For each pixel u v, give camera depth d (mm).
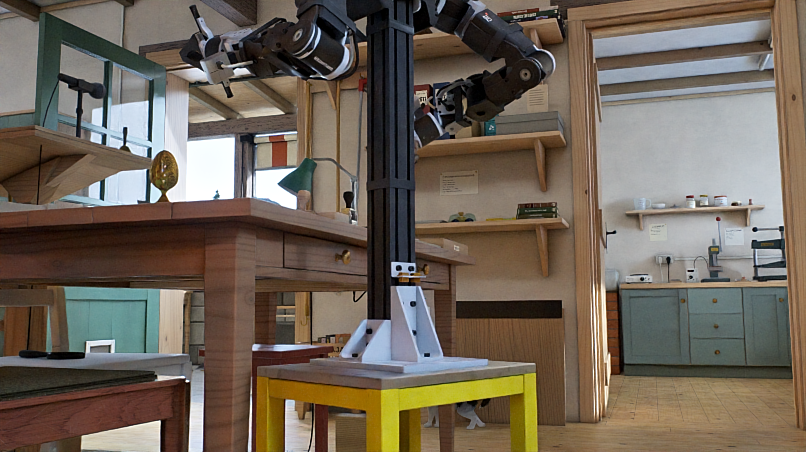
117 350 4116
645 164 6535
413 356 1208
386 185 1281
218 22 4524
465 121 1520
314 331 4119
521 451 1257
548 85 3838
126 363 1661
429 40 3789
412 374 1096
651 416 3792
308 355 2400
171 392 1313
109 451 1917
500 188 3865
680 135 6465
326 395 1124
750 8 3630
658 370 5890
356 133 4157
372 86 1338
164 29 4647
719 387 5076
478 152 3902
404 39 1331
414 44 3846
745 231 6224
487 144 3710
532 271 3769
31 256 1400
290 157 7510
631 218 6528
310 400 1152
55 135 2057
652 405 4204
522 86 1411
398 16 1325
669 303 5859
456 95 1529
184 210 1222
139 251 1323
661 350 5843
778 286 5635
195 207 1216
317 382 1141
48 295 1981
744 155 6284
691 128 6442
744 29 4935
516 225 3574
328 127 4216
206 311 1259
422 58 4064
